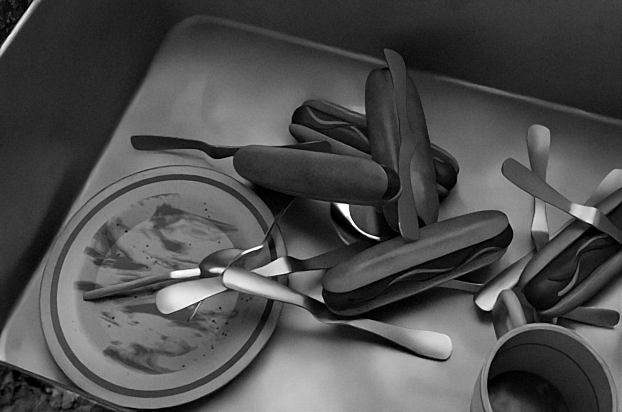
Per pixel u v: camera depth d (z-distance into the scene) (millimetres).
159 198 616
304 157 560
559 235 559
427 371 548
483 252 549
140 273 591
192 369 540
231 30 727
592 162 635
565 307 525
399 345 559
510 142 649
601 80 620
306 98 681
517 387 534
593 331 559
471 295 577
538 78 645
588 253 548
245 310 563
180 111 678
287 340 564
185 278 588
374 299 539
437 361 551
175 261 596
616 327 560
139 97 688
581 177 628
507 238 551
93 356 547
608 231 554
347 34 685
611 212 578
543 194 553
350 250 591
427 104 673
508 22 601
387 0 628
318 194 557
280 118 670
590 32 579
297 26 701
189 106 681
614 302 570
